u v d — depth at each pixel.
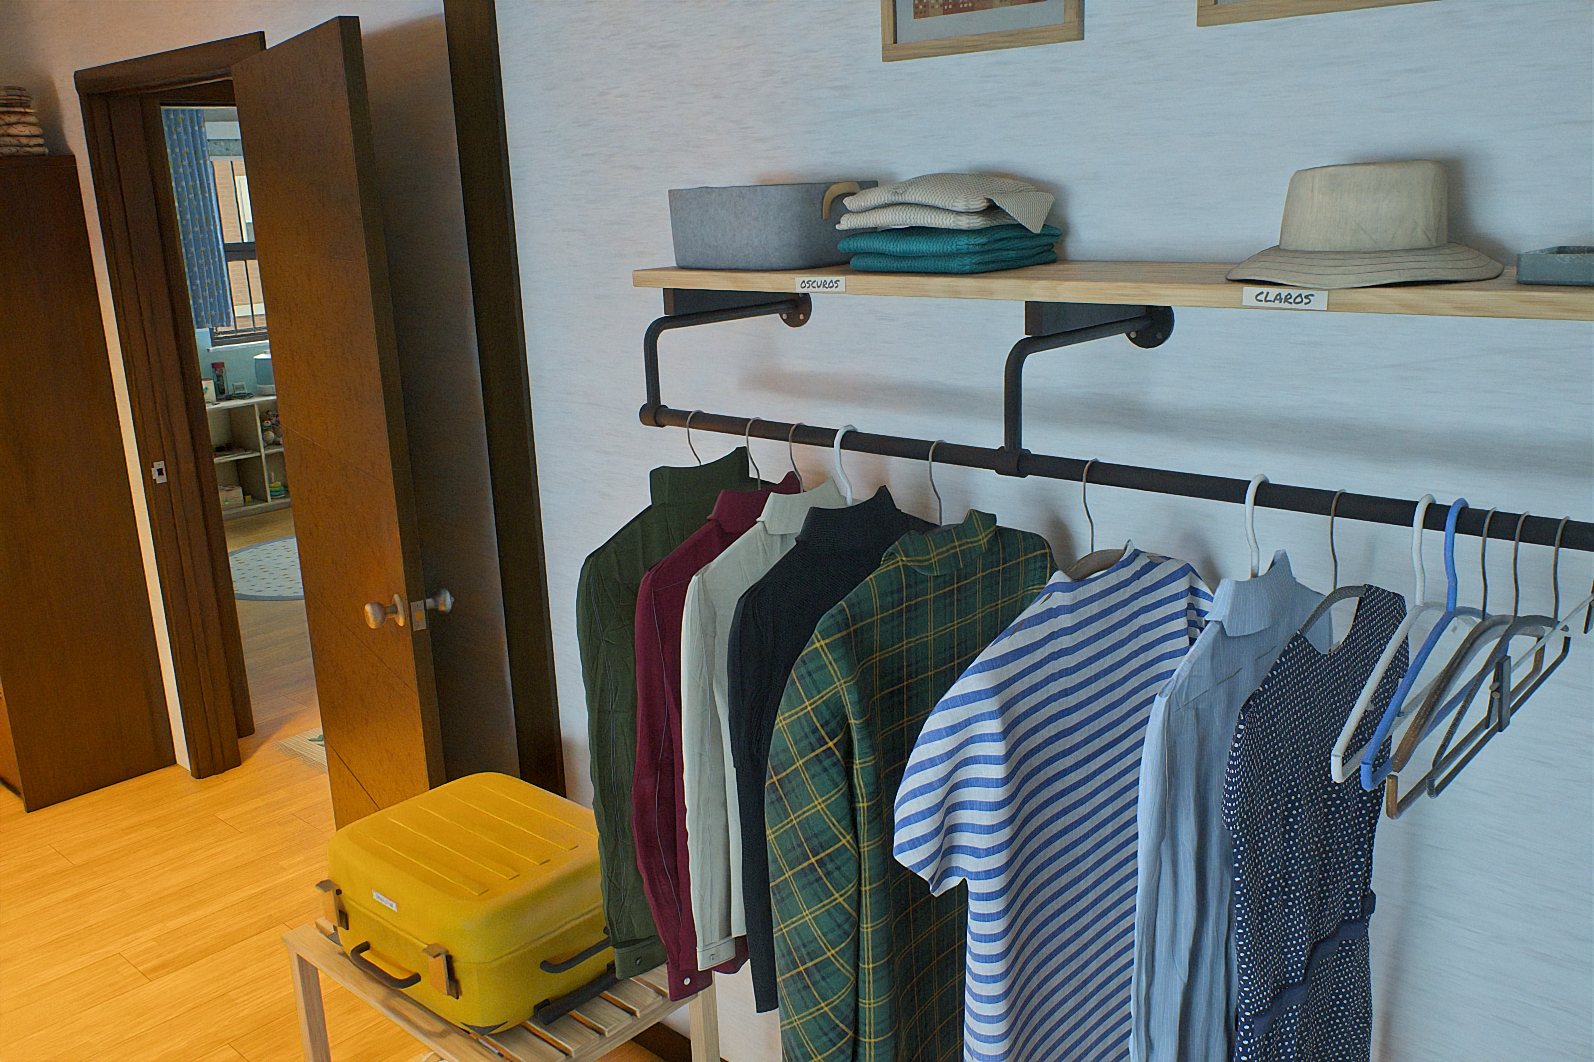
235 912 3.517
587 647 1.815
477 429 2.850
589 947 2.177
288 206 2.877
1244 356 1.669
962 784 1.404
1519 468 1.482
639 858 1.784
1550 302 1.172
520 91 2.516
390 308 2.469
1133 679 1.606
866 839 1.543
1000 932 1.421
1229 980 1.461
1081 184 1.770
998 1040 1.448
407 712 2.737
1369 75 1.501
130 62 3.573
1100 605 1.520
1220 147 1.633
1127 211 1.734
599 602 1.812
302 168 2.719
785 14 2.048
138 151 3.926
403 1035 2.975
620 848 1.903
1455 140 1.456
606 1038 2.161
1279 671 1.240
